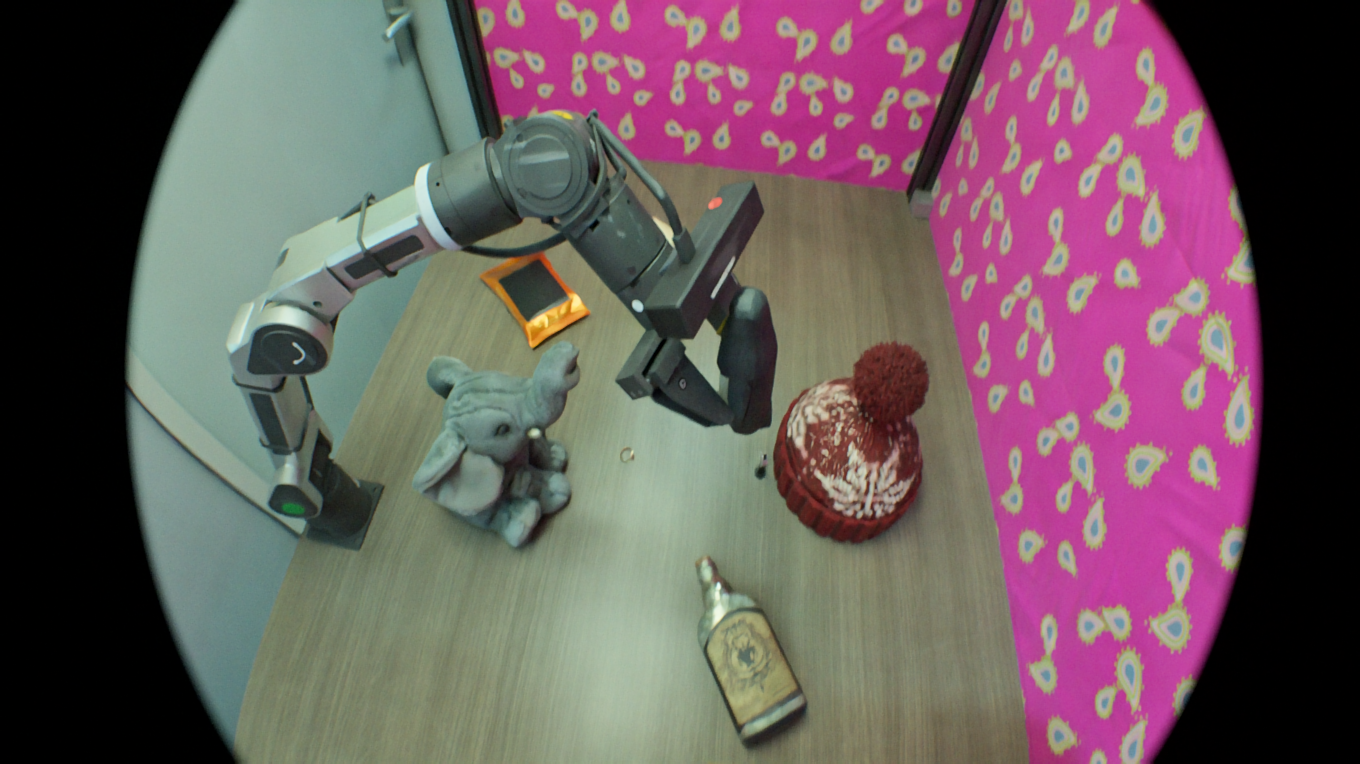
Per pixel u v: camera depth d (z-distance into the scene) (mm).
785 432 693
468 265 924
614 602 629
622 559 657
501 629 604
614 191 343
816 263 962
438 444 519
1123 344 485
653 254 358
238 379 399
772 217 1027
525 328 826
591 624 614
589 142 337
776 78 945
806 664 599
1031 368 652
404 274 1214
